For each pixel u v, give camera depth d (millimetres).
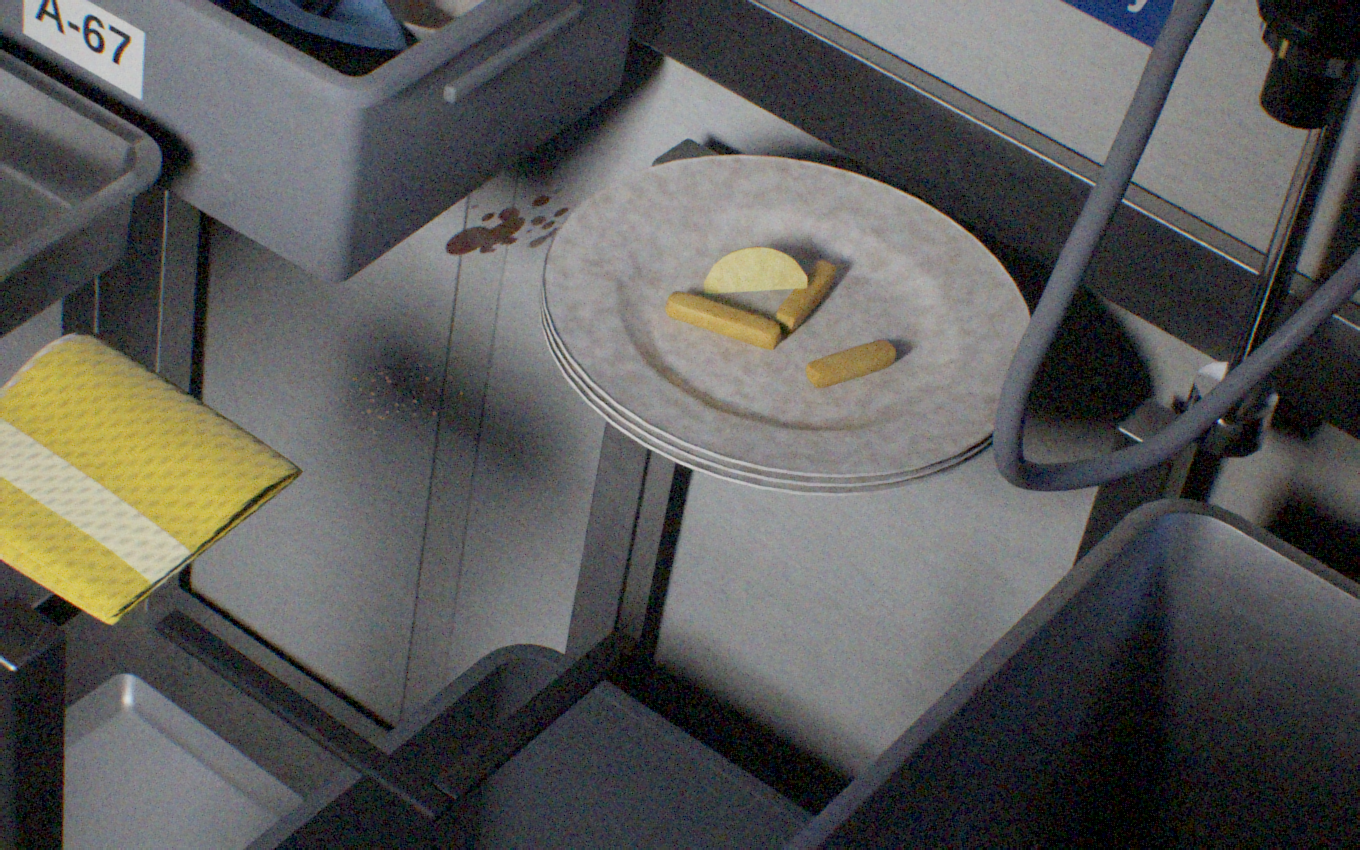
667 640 2160
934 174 1777
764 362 1626
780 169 1735
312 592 2397
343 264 1643
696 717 2181
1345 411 1677
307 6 1755
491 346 2125
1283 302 1604
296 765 2320
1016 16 1714
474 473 2203
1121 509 1743
